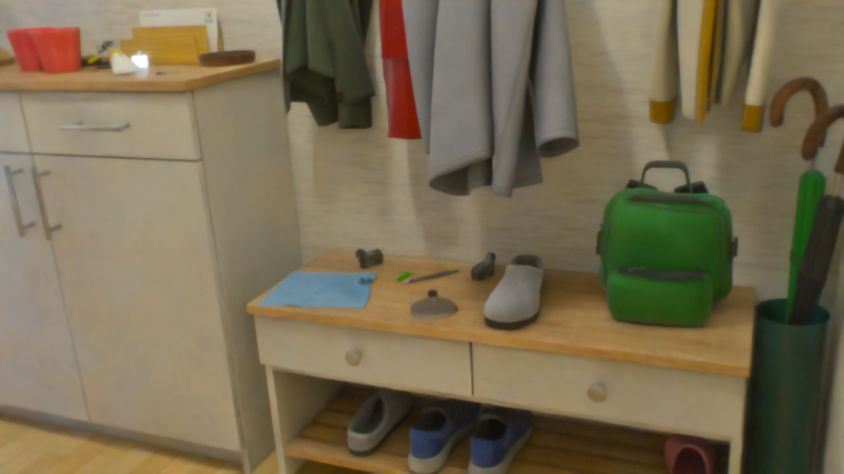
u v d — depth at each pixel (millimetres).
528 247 1839
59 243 1894
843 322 1457
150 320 1861
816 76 1507
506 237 1852
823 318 1541
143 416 1974
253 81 1825
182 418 1924
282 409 1846
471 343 1569
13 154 1859
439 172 1475
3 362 2114
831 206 1366
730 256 1472
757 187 1609
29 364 2076
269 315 1706
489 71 1464
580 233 1781
